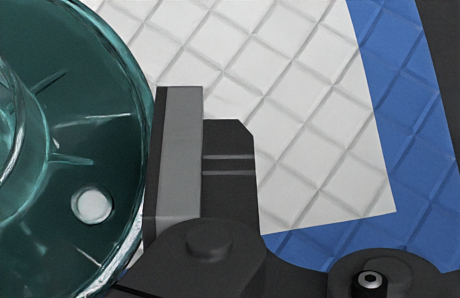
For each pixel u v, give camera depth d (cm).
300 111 42.5
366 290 9.5
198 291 9.8
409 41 43.2
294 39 43.4
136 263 10.2
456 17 43.7
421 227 40.9
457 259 40.5
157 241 10.5
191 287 9.8
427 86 42.6
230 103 42.7
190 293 9.8
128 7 44.1
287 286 10.7
